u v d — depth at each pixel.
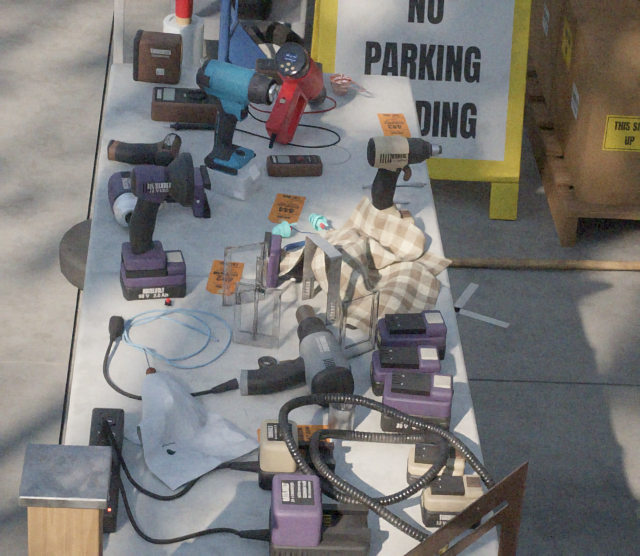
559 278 5.213
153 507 2.979
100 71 6.136
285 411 3.057
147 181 3.404
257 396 3.260
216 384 3.283
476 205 5.538
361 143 4.103
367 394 3.288
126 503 2.956
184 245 3.680
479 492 2.964
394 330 3.364
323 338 3.290
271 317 3.480
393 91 4.338
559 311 5.065
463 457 3.055
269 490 3.038
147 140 4.046
